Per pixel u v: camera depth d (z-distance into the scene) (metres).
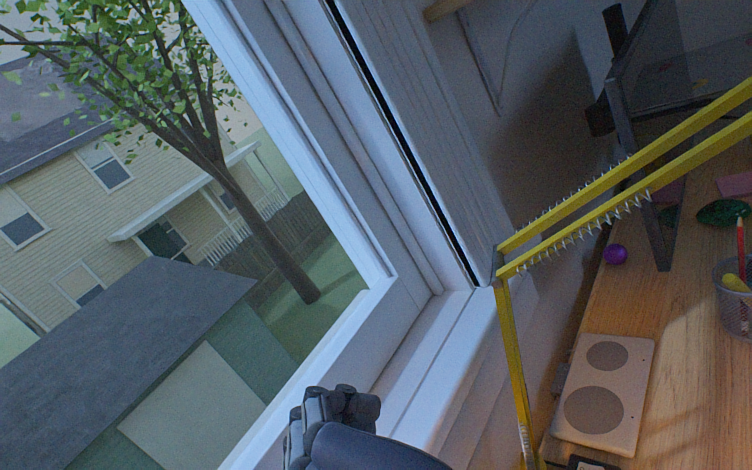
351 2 0.427
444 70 0.573
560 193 0.821
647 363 0.627
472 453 0.519
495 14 0.689
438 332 0.542
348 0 0.424
